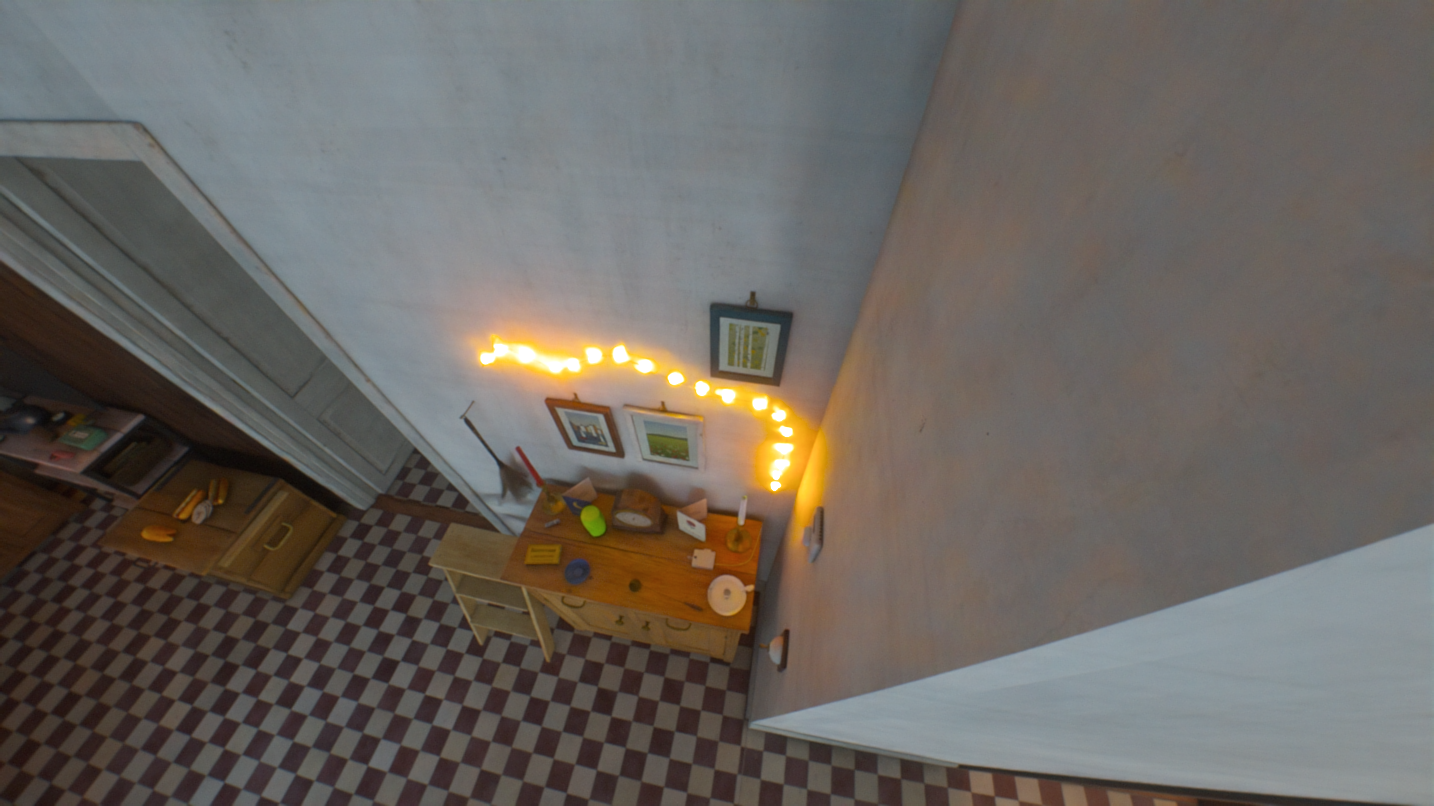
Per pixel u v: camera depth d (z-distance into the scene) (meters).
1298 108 0.117
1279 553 0.110
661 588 1.361
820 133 0.562
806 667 0.763
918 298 0.455
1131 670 0.206
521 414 1.281
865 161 0.578
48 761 1.684
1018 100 0.289
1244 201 0.131
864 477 0.573
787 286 0.762
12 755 1.689
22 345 1.663
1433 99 0.089
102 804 1.606
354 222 0.820
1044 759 0.781
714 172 0.629
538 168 0.671
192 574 2.213
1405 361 0.090
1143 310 0.167
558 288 0.864
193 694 1.866
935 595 0.316
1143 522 0.154
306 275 0.969
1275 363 0.117
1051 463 0.211
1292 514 0.108
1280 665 0.166
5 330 1.578
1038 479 0.219
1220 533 0.126
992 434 0.271
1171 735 0.345
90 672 1.904
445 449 1.589
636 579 1.369
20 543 2.191
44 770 1.664
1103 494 0.175
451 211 0.763
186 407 1.831
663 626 1.610
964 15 0.413
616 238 0.748
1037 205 0.252
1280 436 0.114
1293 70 0.119
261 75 0.622
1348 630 0.129
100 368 1.683
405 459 2.671
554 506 1.519
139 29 0.593
